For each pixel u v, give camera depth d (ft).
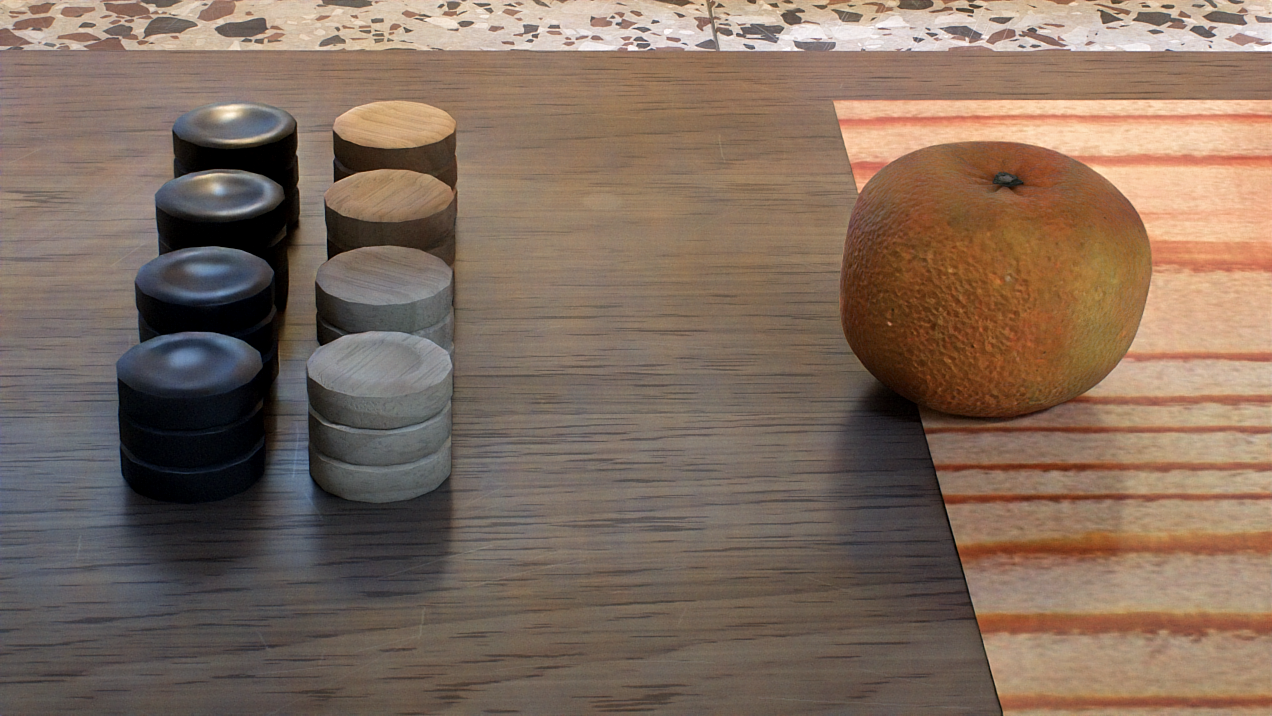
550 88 2.527
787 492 1.916
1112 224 1.951
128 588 1.795
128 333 2.099
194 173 2.153
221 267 2.020
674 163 2.389
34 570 1.811
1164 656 1.748
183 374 1.879
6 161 2.365
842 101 2.509
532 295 2.167
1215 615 1.790
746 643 1.755
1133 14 4.201
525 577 1.816
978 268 1.917
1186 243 2.267
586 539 1.858
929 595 1.807
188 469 1.876
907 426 2.000
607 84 2.538
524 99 2.504
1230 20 4.187
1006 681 1.720
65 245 2.227
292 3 4.171
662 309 2.151
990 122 2.475
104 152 2.385
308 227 2.265
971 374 1.942
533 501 1.899
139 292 1.993
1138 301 1.969
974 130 2.458
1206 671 1.734
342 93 2.507
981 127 2.465
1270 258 2.246
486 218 2.287
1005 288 1.916
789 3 4.212
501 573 1.820
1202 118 2.492
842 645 1.755
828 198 2.334
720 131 2.450
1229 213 2.319
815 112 2.491
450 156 2.244
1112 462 1.957
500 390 2.034
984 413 1.974
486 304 2.153
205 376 1.877
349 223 2.101
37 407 1.998
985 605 1.794
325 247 2.234
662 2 4.205
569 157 2.396
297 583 1.804
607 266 2.214
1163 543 1.864
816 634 1.765
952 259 1.922
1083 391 1.983
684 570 1.827
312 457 1.908
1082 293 1.925
